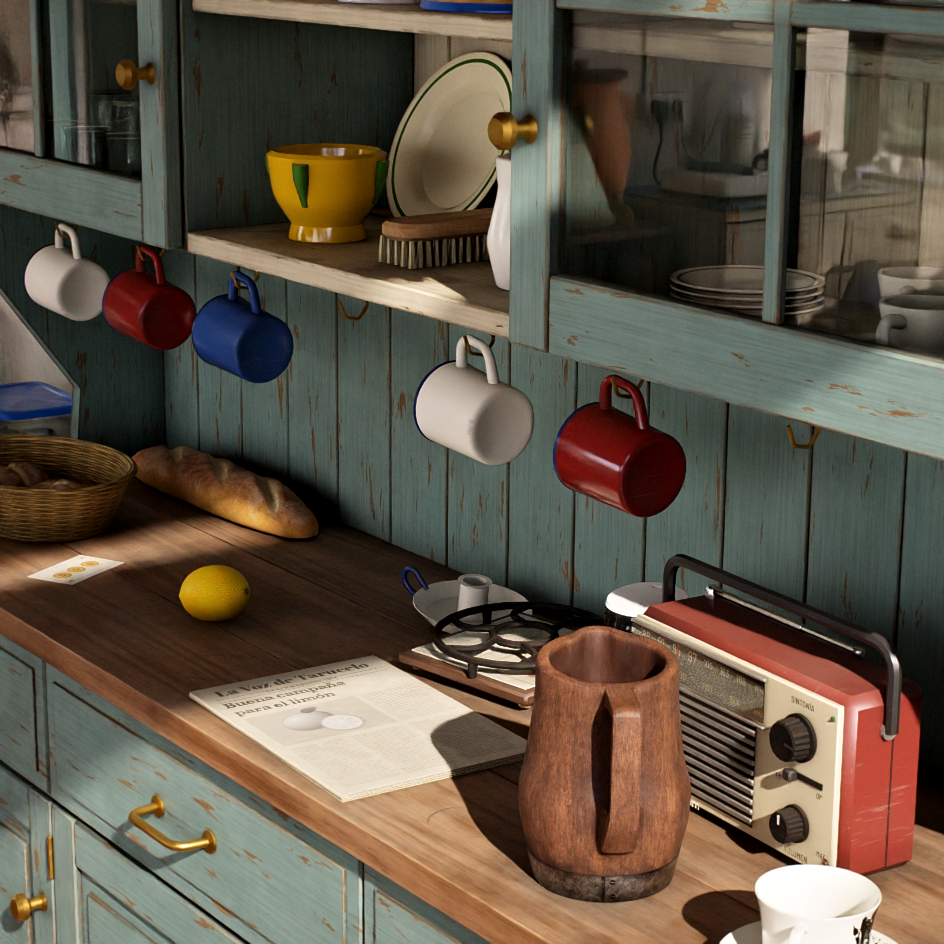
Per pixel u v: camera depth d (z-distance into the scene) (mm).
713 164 1900
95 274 2709
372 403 2584
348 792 1867
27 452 2781
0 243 2817
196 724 2035
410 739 1984
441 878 1726
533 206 1782
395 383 2539
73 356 2909
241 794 2004
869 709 1673
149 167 2298
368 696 2089
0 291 2847
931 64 1469
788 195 1557
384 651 2233
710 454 2115
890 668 1668
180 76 2263
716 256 1924
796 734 1688
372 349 2568
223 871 2048
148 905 2197
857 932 1508
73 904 2345
